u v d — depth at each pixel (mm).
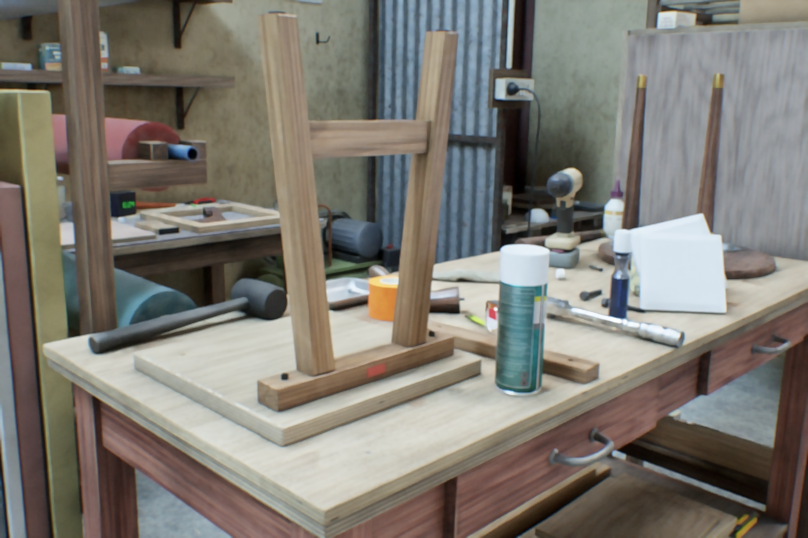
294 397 890
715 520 1795
